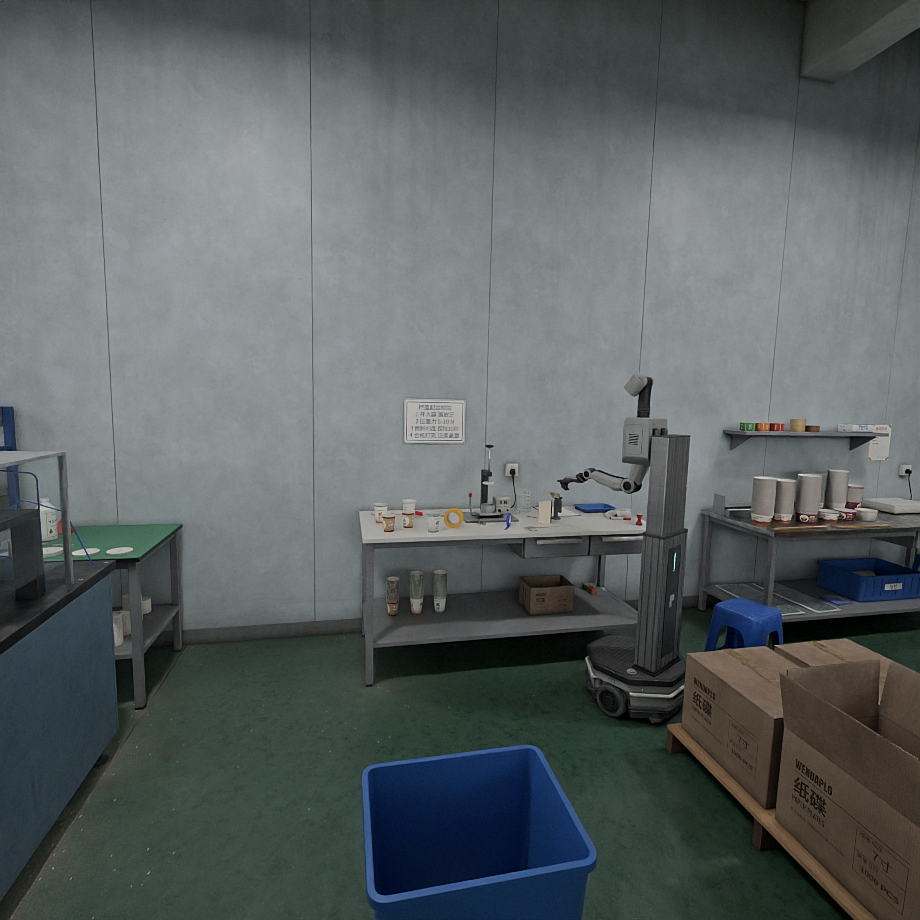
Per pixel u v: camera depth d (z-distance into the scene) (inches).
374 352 132.98
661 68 140.69
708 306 152.11
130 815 78.02
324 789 84.12
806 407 163.69
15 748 63.09
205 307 123.31
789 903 66.71
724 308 153.33
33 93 111.28
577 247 141.42
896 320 167.35
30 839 66.07
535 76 133.70
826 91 152.31
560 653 131.58
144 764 88.77
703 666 88.66
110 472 123.00
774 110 149.40
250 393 127.69
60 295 116.65
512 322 139.92
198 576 130.03
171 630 130.13
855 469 170.71
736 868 71.58
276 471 131.16
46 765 69.63
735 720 81.49
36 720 67.39
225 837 74.56
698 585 162.66
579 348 144.94
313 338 129.38
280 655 127.09
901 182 161.62
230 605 132.53
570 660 128.13
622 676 102.61
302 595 136.21
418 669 122.11
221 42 117.71
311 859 71.36
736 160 148.64
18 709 63.68
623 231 143.75
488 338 139.11
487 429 141.88
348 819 78.27
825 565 159.52
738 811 81.66
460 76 129.72
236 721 101.04
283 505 132.50
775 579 168.86
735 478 161.04
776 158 151.32
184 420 125.17
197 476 127.27
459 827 57.26
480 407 140.74
